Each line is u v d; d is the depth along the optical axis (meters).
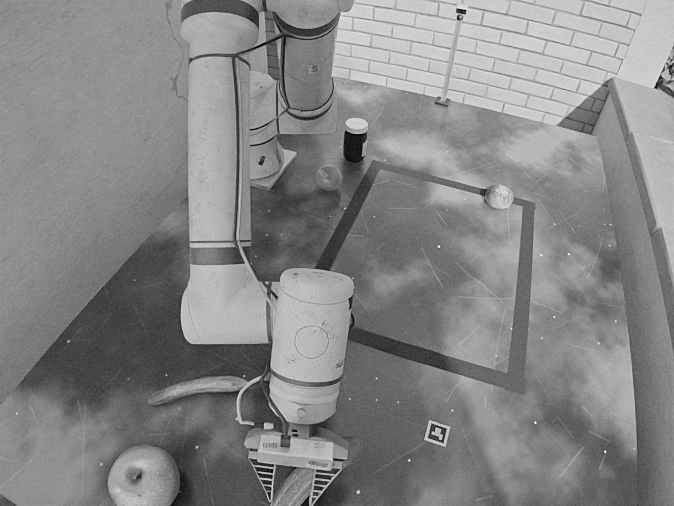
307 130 1.264
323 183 1.298
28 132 1.048
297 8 0.683
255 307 0.649
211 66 0.625
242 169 0.631
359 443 0.654
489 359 0.952
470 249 1.194
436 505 0.733
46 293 1.258
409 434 0.827
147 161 1.559
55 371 0.874
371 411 0.858
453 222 1.270
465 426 0.841
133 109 1.407
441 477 0.769
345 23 2.267
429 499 0.741
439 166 1.469
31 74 1.001
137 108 1.424
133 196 1.540
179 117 1.662
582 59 1.959
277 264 1.125
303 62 0.875
